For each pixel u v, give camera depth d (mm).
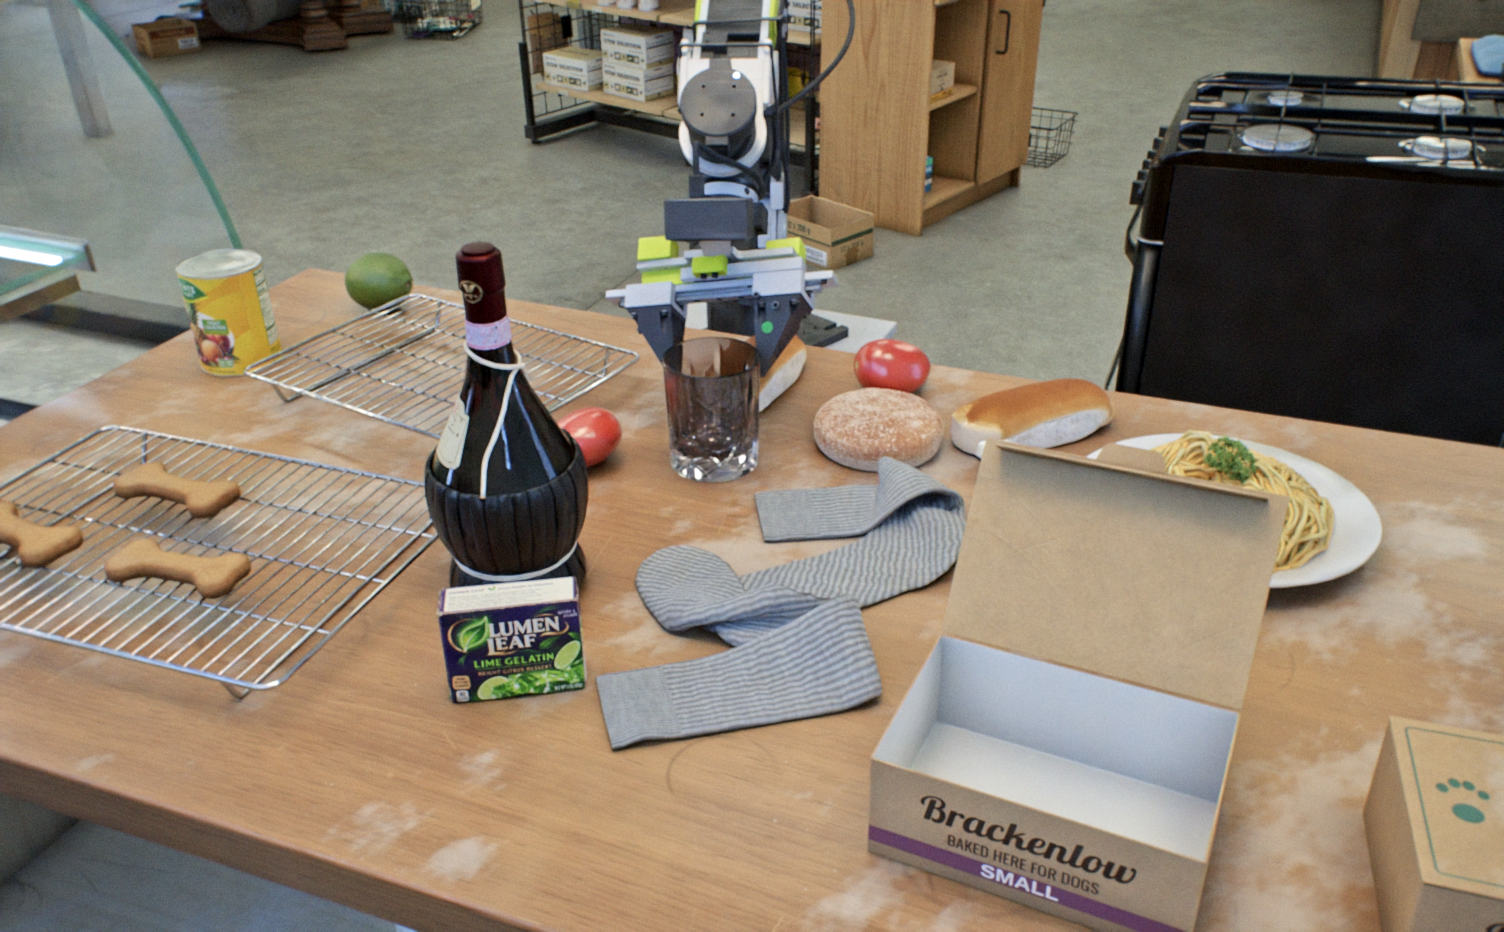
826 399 1217
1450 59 4863
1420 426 2031
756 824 754
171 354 1330
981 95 4222
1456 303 1930
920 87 3977
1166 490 754
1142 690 748
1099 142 5038
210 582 905
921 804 700
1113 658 755
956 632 789
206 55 6568
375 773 798
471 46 6707
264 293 1274
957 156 4349
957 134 4316
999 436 1101
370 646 906
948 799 690
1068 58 6218
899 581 951
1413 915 635
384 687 868
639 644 901
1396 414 2035
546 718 837
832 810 762
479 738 822
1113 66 6058
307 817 768
